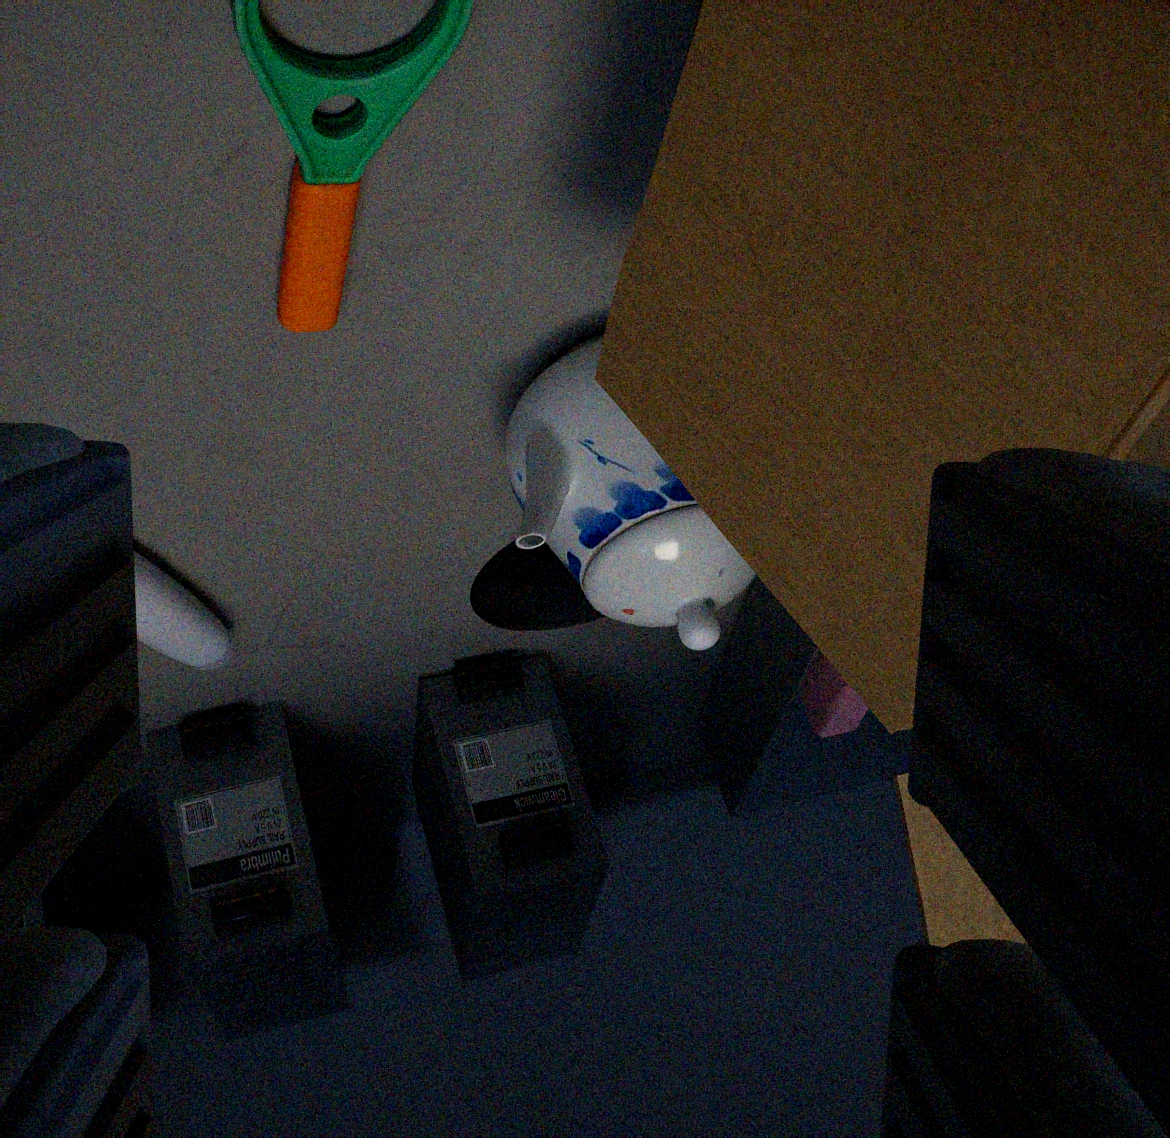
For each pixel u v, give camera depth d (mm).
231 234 460
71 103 404
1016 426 307
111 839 792
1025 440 306
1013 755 75
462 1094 817
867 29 293
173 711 696
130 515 88
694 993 859
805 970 873
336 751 779
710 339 378
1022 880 73
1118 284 271
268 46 393
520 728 725
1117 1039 62
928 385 322
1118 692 64
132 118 414
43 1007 85
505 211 484
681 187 361
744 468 390
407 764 816
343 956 846
